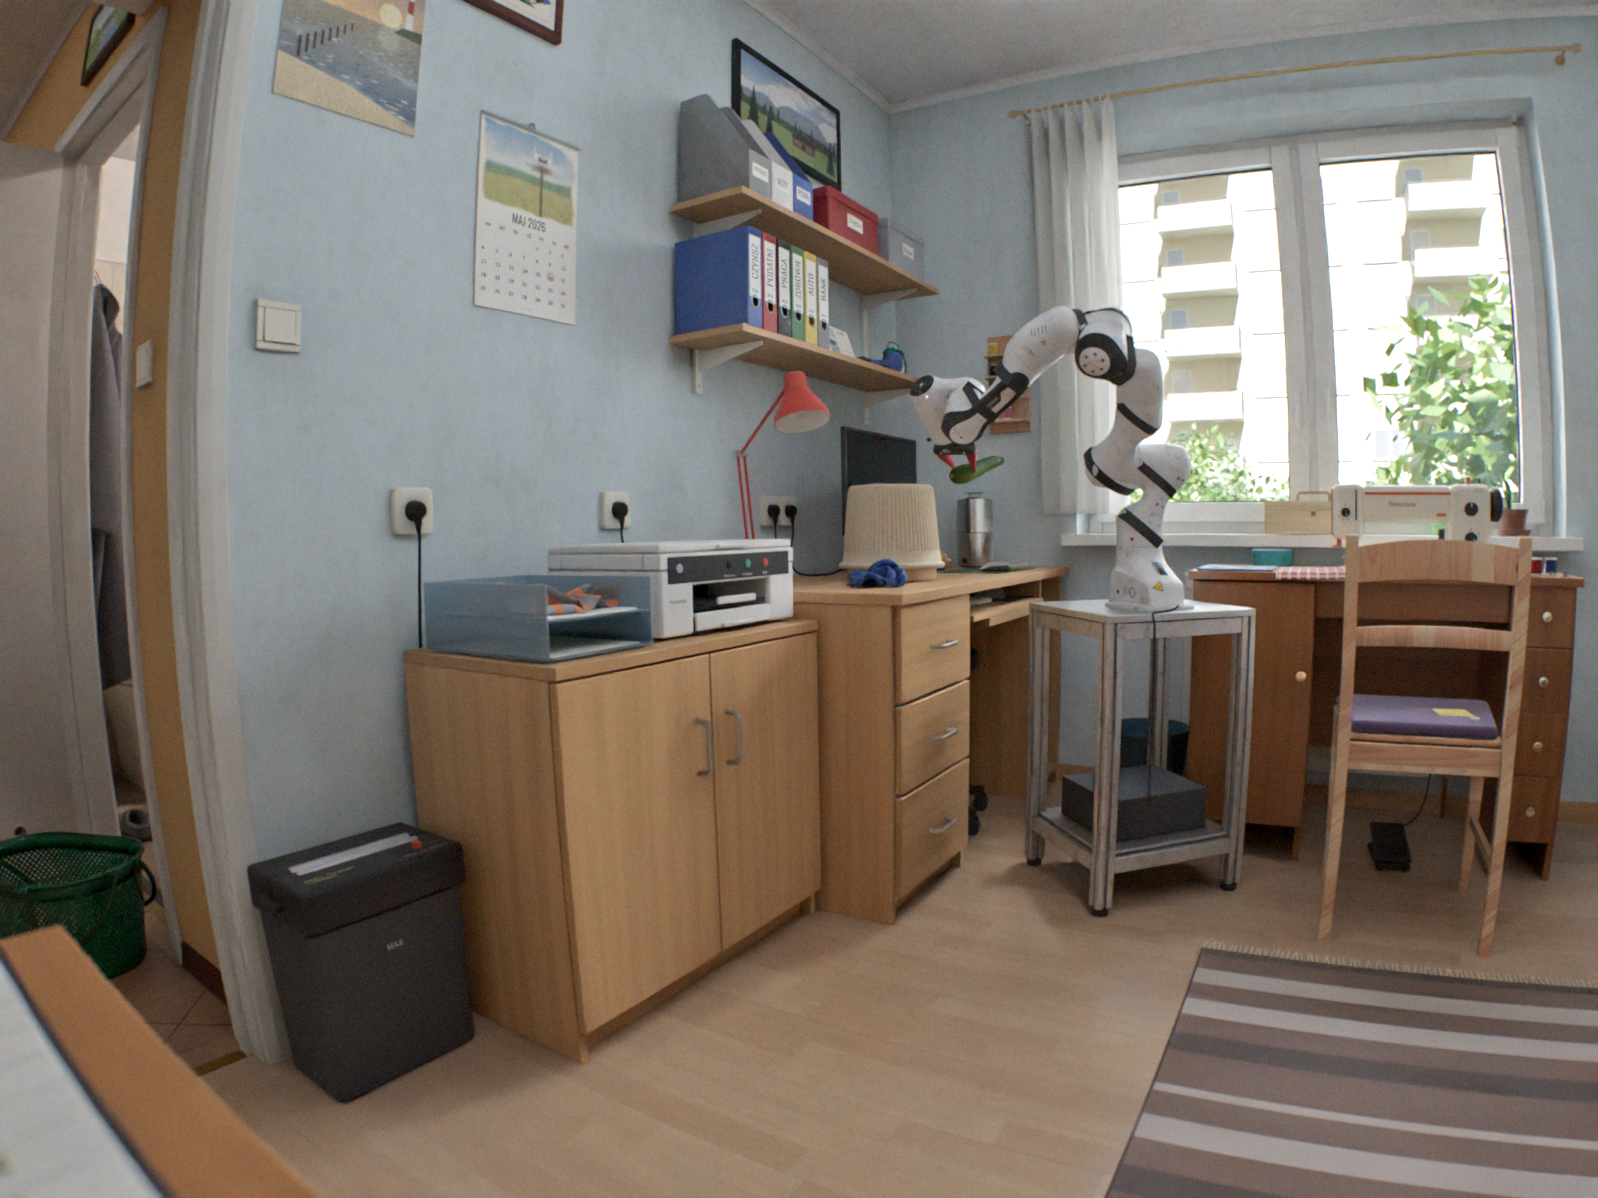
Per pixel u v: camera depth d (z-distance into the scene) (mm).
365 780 1495
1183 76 2624
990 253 3044
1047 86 2869
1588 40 1938
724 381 2385
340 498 1445
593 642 1550
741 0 2367
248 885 1279
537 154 1773
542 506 1855
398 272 1514
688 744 1595
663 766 1537
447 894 1392
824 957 1794
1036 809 2249
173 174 1381
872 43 2696
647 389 2125
